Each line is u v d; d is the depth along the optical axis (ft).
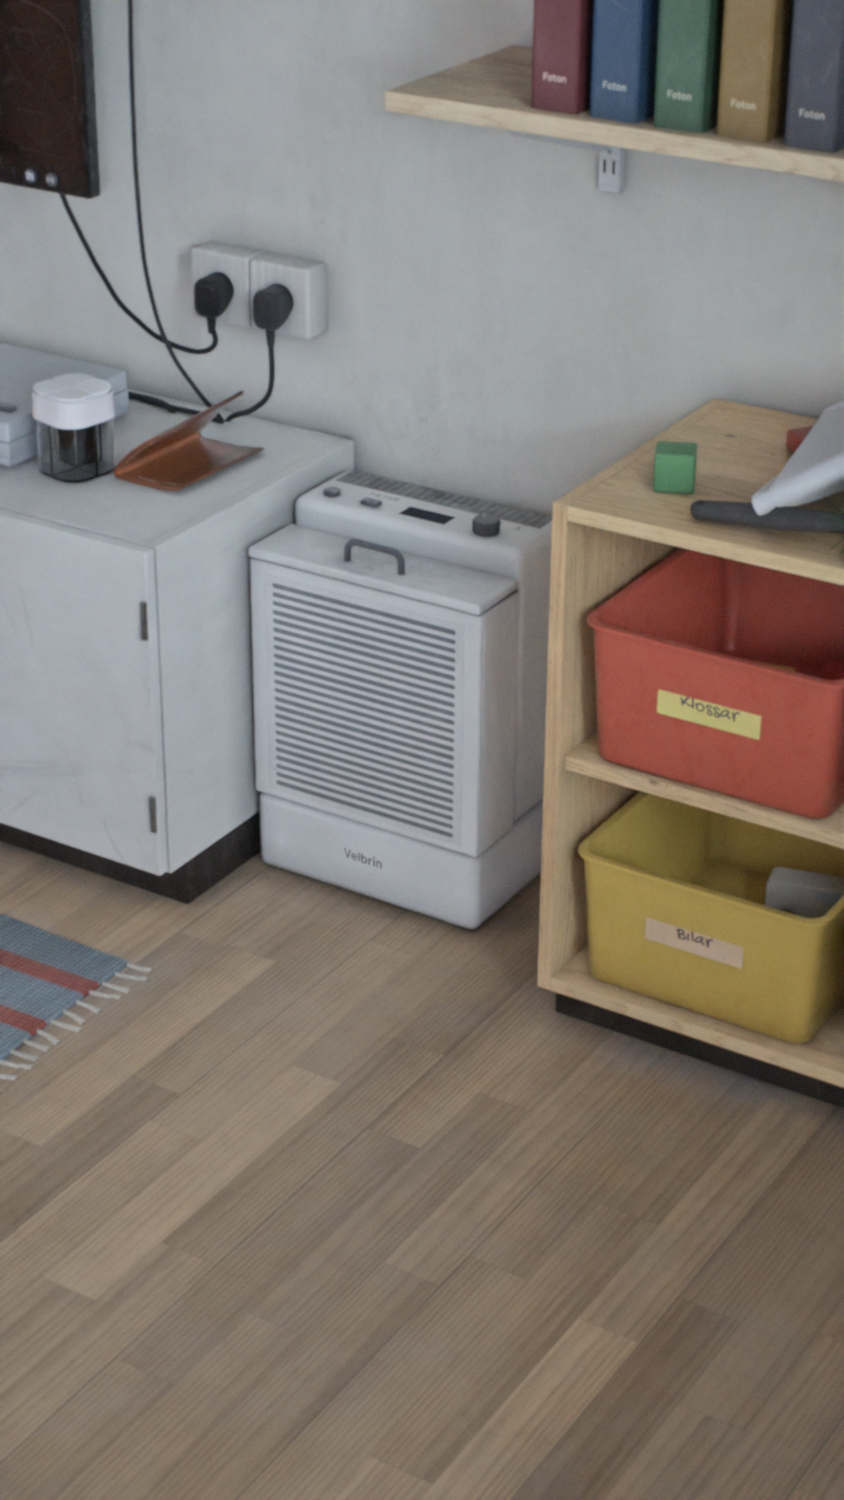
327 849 9.867
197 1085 8.767
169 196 10.073
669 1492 7.064
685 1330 7.660
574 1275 7.883
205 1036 9.032
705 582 9.044
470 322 9.558
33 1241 8.017
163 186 10.070
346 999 9.247
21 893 9.896
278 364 10.110
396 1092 8.736
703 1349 7.586
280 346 10.070
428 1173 8.336
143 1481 7.091
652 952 8.757
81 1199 8.206
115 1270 7.894
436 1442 7.233
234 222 9.955
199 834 9.747
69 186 9.681
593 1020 9.103
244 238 9.959
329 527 9.604
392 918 9.746
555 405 9.501
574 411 9.468
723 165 8.767
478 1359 7.541
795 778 8.178
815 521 7.835
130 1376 7.469
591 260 9.183
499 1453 7.195
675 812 9.335
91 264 10.417
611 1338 7.627
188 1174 8.325
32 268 10.592
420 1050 8.961
